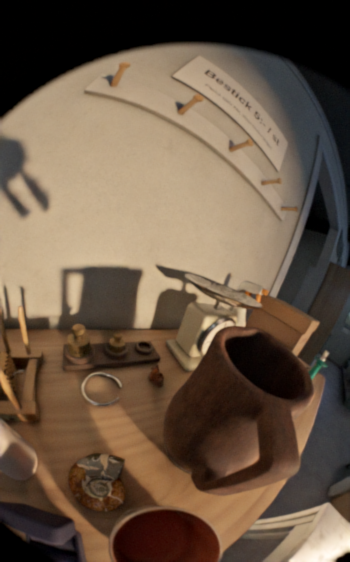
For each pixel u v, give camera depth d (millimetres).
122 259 307
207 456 104
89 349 241
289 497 512
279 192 442
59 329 281
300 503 441
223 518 85
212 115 176
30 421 105
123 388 233
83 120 80
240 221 427
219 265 477
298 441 217
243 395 87
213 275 485
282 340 448
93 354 247
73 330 210
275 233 554
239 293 413
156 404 231
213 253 439
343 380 2696
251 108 169
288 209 449
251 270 584
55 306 261
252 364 183
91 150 139
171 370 320
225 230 417
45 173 116
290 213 544
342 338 3529
